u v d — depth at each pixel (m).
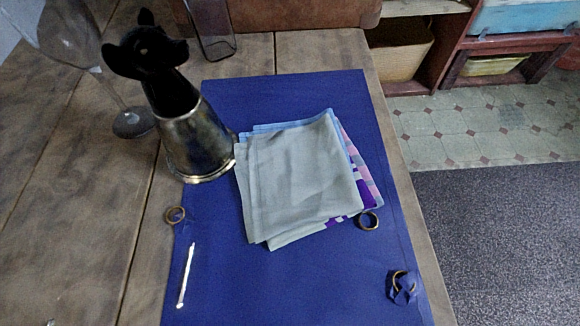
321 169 0.296
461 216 1.154
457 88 1.538
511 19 1.220
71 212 0.300
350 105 0.365
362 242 0.270
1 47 0.450
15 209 0.304
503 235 1.106
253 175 0.297
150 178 0.321
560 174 1.239
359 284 0.250
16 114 0.381
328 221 0.271
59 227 0.292
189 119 0.253
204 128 0.267
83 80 0.413
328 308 0.242
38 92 0.403
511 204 1.173
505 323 0.949
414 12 1.130
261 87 0.389
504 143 1.334
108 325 0.242
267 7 0.423
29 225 0.294
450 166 1.278
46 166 0.333
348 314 0.238
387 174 0.309
